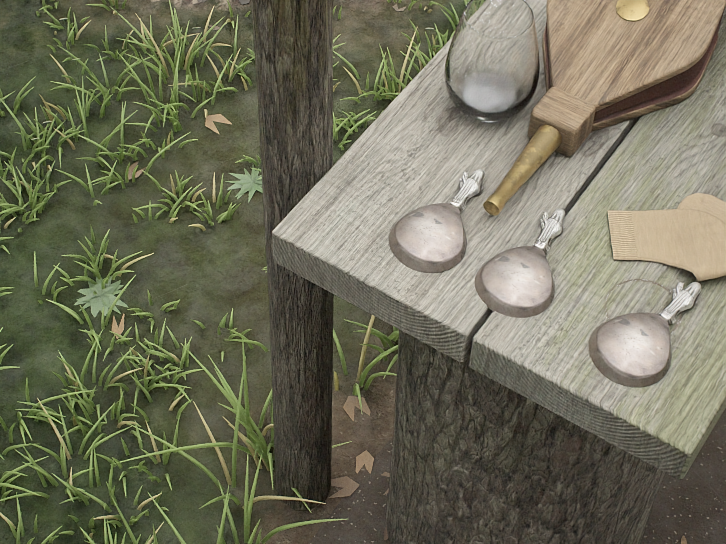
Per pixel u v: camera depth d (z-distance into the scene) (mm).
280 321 1526
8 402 1916
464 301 1234
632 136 1362
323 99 1267
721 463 1876
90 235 2101
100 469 1855
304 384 1606
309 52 1210
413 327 1251
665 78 1346
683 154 1348
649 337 1192
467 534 1561
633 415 1164
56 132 2230
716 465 1874
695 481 1859
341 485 1846
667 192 1318
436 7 2429
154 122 2247
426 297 1236
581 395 1177
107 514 1814
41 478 1824
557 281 1250
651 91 1357
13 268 2060
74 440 1881
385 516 1817
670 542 1802
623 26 1370
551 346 1206
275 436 1737
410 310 1235
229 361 1964
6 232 2102
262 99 1272
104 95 2247
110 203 2141
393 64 2339
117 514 1814
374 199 1305
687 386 1183
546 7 1394
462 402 1381
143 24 2285
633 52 1355
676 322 1224
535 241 1269
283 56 1210
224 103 2275
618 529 1573
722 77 1415
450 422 1419
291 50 1205
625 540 1618
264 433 1885
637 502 1546
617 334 1195
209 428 1896
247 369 1957
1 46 2350
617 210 1300
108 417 1905
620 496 1498
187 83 2257
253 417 1908
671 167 1338
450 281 1247
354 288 1263
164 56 2304
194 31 2380
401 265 1257
